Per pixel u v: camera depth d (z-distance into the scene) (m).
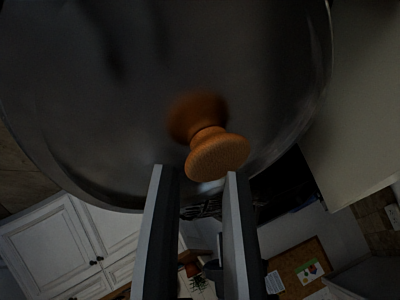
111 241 1.191
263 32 0.069
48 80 0.056
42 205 1.268
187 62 0.067
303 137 0.291
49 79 0.056
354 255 1.497
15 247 1.217
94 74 0.059
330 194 0.297
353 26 0.140
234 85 0.085
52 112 0.063
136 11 0.052
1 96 0.051
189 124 0.095
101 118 0.071
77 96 0.062
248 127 0.120
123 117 0.074
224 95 0.088
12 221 1.197
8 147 0.921
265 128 0.130
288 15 0.068
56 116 0.064
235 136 0.098
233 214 0.070
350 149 0.207
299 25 0.073
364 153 0.190
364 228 1.120
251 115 0.110
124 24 0.053
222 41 0.066
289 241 1.616
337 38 0.156
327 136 0.234
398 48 0.119
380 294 0.643
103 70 0.059
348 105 0.178
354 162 0.211
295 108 0.122
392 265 0.840
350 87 0.165
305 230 1.610
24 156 0.980
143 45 0.058
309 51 0.086
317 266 1.607
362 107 0.164
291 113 0.126
